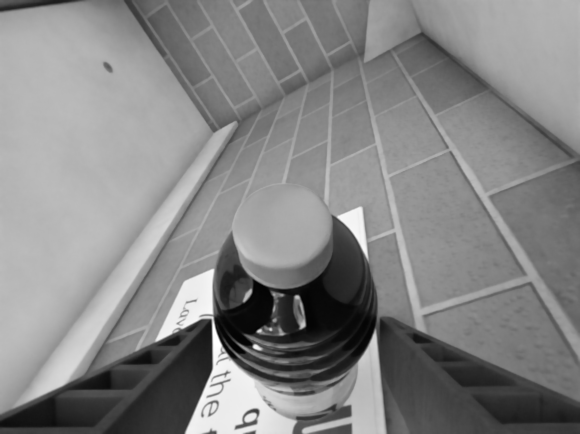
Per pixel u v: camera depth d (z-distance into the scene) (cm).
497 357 22.4
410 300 29.0
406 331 11.8
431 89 60.0
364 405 23.7
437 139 46.4
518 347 22.2
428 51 76.5
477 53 49.6
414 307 28.3
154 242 64.8
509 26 34.6
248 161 80.3
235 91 115.9
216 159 94.3
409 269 31.6
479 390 7.5
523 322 23.2
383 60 88.9
